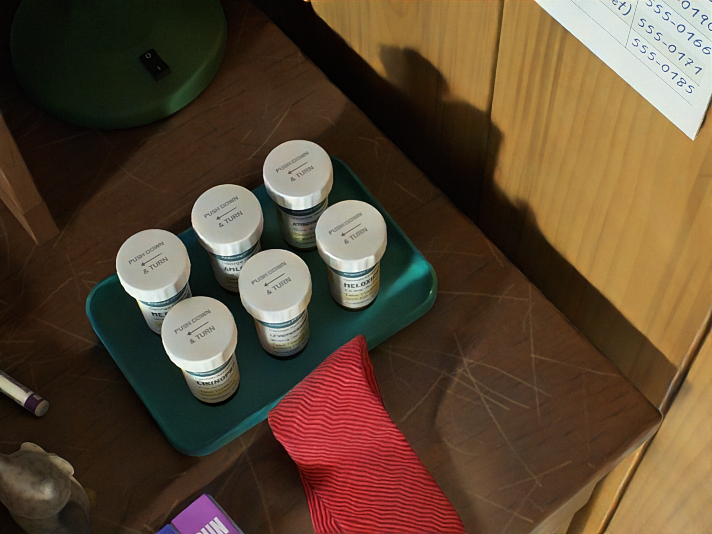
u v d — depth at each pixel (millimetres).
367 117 859
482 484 736
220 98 866
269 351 761
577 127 700
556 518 808
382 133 851
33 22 870
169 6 869
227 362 714
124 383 770
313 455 731
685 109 595
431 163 901
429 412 757
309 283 706
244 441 751
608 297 796
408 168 837
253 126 855
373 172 836
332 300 790
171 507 734
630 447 748
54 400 766
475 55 748
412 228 816
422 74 824
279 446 749
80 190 835
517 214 833
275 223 816
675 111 603
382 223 724
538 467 740
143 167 842
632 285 759
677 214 669
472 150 831
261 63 879
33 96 855
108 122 844
